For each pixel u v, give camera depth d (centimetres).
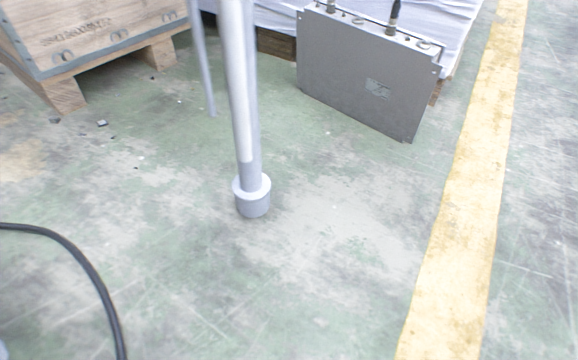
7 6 66.6
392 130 83.6
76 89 85.7
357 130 87.1
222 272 59.9
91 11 78.8
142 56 103.1
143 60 104.4
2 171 73.6
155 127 85.0
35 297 55.8
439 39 80.4
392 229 67.3
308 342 52.8
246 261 61.5
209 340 52.4
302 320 55.0
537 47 121.3
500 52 117.7
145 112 88.8
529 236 67.4
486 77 106.4
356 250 63.9
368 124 87.8
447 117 92.1
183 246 63.1
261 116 89.4
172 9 94.4
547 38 126.4
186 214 67.9
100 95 92.9
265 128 86.3
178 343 52.0
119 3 82.7
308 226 67.0
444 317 56.1
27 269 59.0
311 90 94.0
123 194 70.6
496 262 63.3
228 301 56.6
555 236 67.6
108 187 71.7
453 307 57.2
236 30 35.4
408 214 69.9
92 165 75.7
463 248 65.0
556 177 78.5
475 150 83.6
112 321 52.2
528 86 104.0
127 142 81.0
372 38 70.3
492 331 54.9
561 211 71.9
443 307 57.2
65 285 57.3
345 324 54.8
